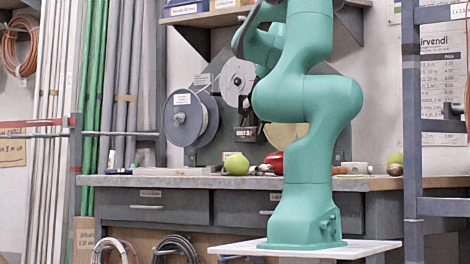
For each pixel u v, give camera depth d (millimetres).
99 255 3105
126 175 3051
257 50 2667
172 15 3427
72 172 3404
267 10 2521
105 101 3650
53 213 3853
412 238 2392
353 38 3132
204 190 2819
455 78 2860
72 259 3381
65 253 3801
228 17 3302
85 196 3688
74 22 3898
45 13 4061
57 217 3817
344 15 3032
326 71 3062
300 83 2141
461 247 2751
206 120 3353
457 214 2313
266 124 3075
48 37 3999
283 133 3024
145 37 3847
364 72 3095
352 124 3119
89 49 3820
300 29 2177
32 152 3980
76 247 3345
